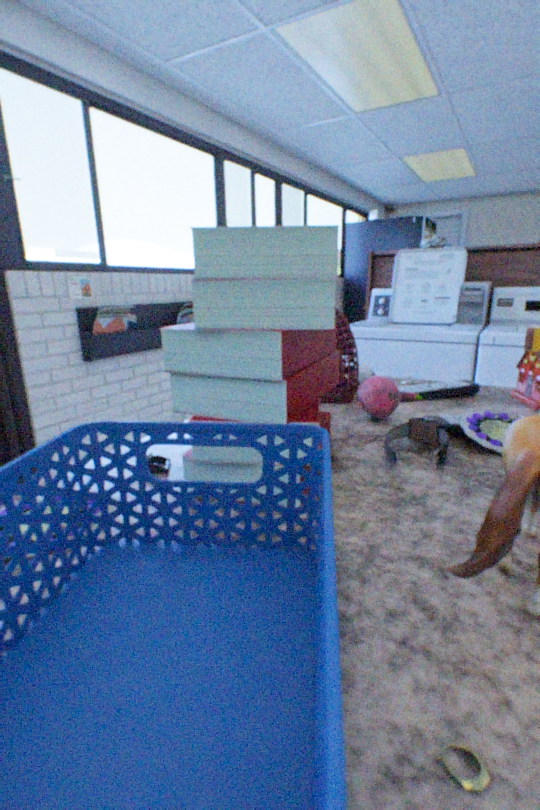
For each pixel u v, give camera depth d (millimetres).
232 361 402
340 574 332
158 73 2349
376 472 511
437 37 2047
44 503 294
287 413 402
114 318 2213
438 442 583
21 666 248
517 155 3977
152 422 340
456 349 1878
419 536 380
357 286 5124
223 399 422
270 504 345
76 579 321
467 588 314
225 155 3046
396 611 293
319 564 260
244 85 2504
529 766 198
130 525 363
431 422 580
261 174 3551
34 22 1794
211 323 394
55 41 1878
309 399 463
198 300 389
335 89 2577
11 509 263
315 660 229
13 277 1844
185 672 242
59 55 1901
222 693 230
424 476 498
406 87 2566
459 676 244
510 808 183
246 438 336
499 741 209
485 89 2607
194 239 373
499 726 216
